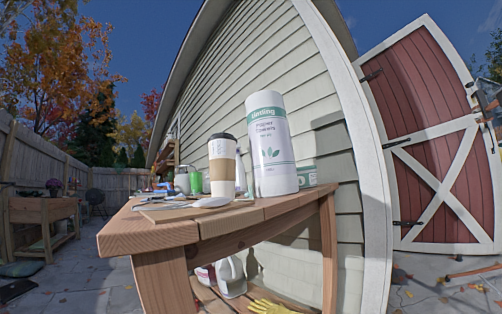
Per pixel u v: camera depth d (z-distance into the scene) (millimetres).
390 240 316
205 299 575
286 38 697
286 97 698
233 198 347
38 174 1197
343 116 481
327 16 1506
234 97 1048
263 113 367
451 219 529
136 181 4968
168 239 119
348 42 1939
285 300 533
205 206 201
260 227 279
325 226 435
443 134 629
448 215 557
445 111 604
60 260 809
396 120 1003
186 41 1589
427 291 356
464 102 456
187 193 783
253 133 377
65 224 1336
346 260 417
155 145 3972
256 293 618
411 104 860
